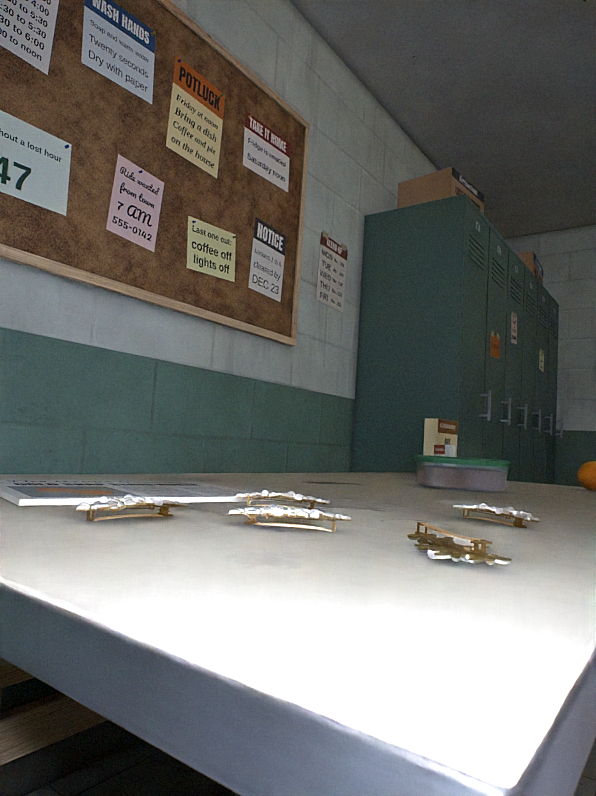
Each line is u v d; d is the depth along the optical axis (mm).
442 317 2159
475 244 2236
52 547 316
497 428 2494
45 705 1015
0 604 239
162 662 177
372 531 456
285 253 1938
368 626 211
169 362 1533
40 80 1214
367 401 2317
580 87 2335
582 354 3640
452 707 147
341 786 135
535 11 1952
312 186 2097
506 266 2607
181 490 643
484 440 2343
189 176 1572
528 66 2231
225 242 1690
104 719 1118
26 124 1188
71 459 1293
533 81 2318
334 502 676
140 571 273
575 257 3727
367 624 213
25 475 779
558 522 609
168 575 269
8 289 1174
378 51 2203
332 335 2214
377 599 250
